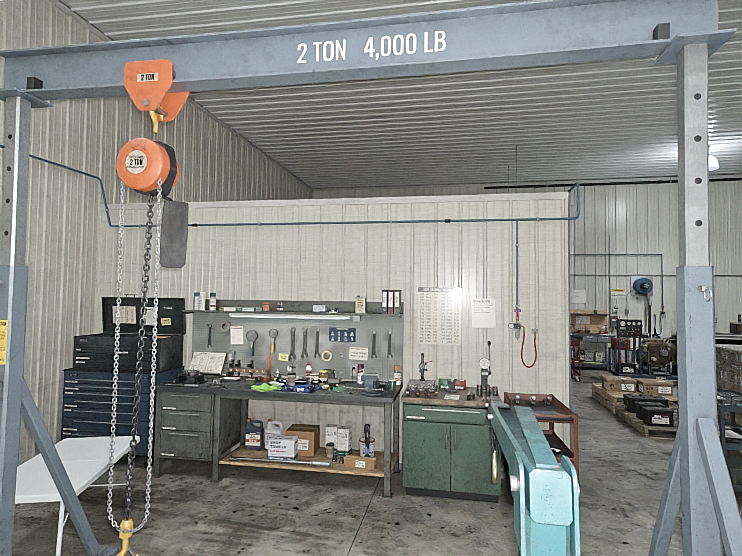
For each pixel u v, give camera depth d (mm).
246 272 5500
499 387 4920
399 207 5199
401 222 5113
